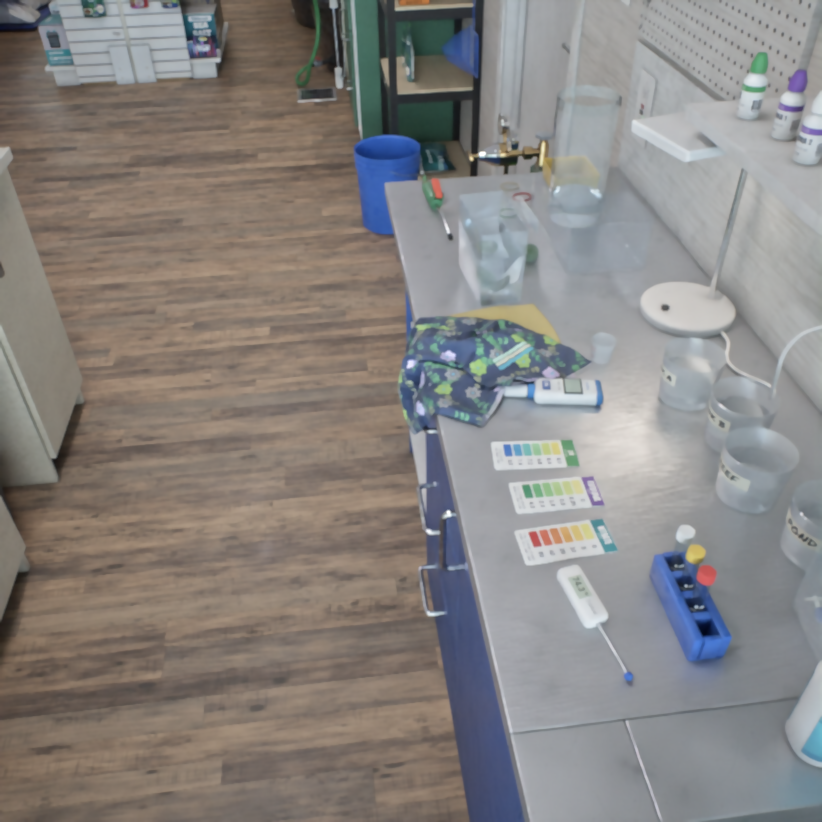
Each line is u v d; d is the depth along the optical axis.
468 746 1.438
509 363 1.314
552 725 0.834
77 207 3.966
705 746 0.813
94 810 1.654
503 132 2.119
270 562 2.163
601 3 2.011
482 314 1.455
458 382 1.288
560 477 1.123
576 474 1.127
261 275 3.395
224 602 2.062
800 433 1.186
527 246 1.593
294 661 1.921
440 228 1.736
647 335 1.397
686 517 1.059
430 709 1.816
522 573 0.991
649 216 1.762
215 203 3.971
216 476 2.431
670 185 1.684
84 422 2.647
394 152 3.693
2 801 1.672
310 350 2.949
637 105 1.809
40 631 2.003
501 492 1.102
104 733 1.786
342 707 1.824
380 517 2.285
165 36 5.390
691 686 0.866
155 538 2.239
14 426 2.271
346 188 4.081
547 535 1.037
